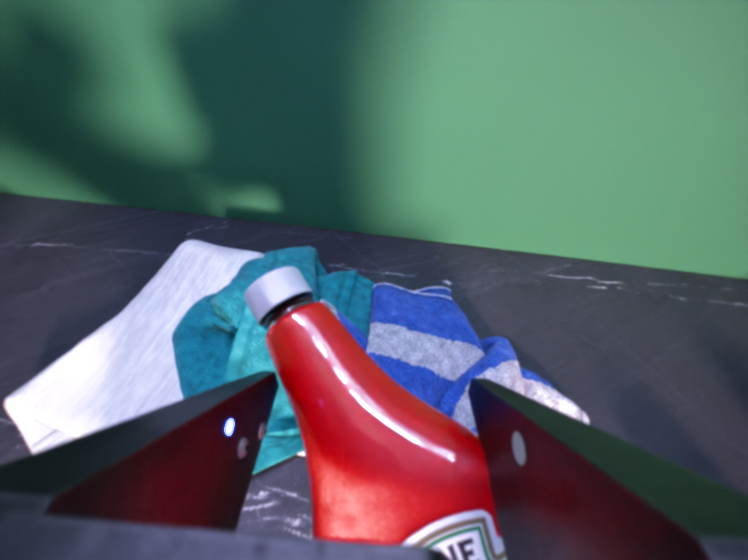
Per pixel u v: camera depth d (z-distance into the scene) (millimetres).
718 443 237
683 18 217
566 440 66
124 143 357
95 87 316
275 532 195
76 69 305
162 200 410
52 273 340
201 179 378
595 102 263
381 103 289
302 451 224
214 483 86
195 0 253
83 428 223
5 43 296
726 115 254
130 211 420
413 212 368
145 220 408
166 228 398
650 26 223
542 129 284
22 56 303
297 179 359
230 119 320
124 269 347
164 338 271
